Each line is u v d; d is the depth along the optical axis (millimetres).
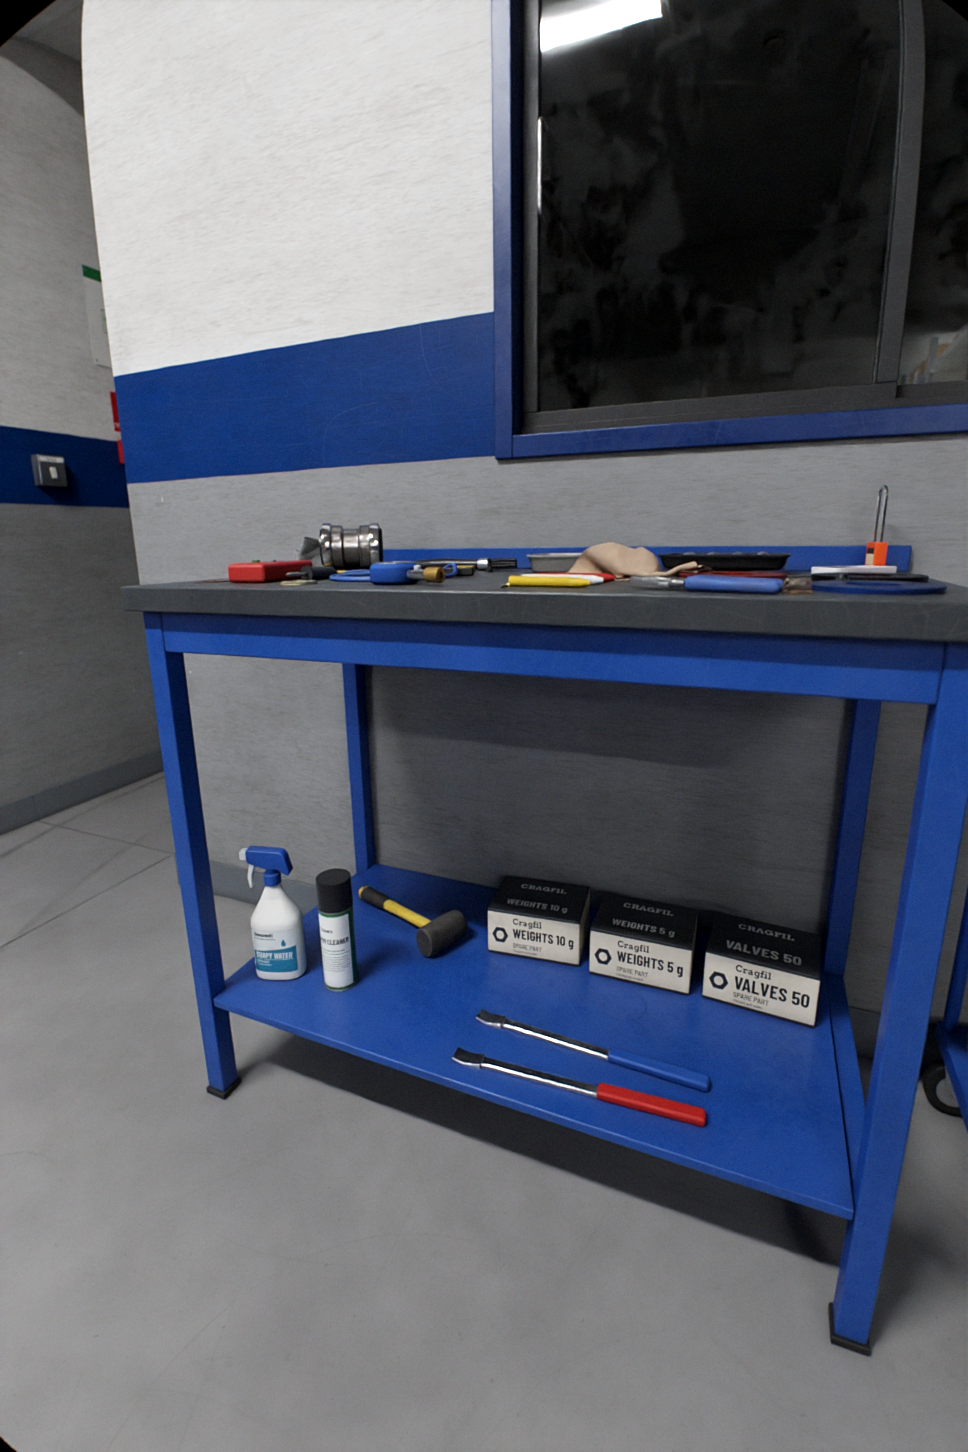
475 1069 1035
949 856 670
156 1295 917
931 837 673
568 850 1490
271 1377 824
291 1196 1061
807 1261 952
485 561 1296
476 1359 843
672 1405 792
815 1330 866
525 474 1335
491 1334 870
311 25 1295
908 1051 730
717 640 714
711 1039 1089
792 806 1277
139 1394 802
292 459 1543
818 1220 1010
